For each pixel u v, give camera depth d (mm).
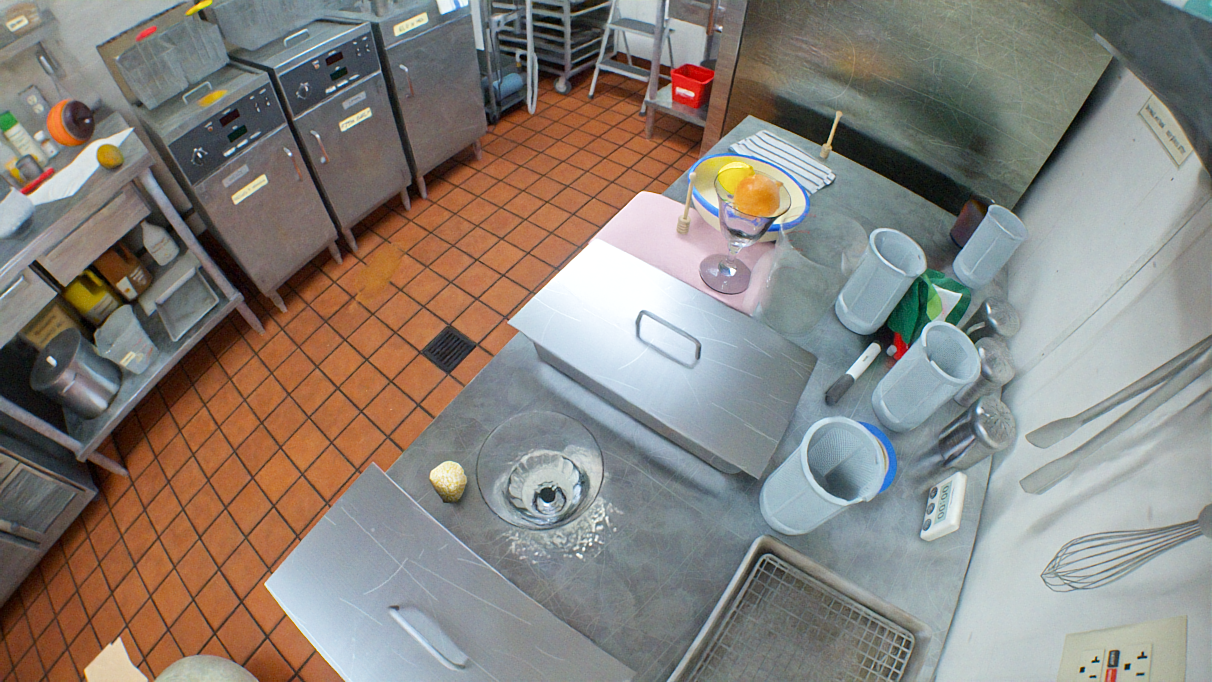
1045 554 348
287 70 1176
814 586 430
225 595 1089
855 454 423
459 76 1821
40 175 879
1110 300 413
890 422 541
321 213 1609
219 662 796
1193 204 291
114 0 948
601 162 2324
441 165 2291
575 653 350
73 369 987
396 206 2102
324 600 354
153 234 1434
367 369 1593
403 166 1850
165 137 941
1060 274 568
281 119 1256
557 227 2034
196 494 1259
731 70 1007
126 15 1015
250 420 1441
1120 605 224
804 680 387
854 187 846
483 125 2122
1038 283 638
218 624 1034
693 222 745
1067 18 496
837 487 461
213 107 1028
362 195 1742
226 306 1425
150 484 1247
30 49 786
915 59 734
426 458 511
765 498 474
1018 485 461
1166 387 244
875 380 594
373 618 351
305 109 1314
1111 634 215
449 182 2208
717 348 531
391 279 1836
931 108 782
